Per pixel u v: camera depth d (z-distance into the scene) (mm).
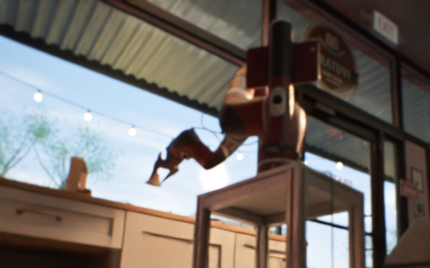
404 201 3740
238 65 2901
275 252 2057
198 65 4969
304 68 1387
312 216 1341
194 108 5693
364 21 3741
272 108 1314
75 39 4606
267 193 1133
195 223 1315
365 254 1203
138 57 4815
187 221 1780
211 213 1326
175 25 2581
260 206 1385
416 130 6274
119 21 4302
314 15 3659
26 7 4186
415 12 3623
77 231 1519
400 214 3730
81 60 4834
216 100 5645
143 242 1660
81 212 1532
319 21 3492
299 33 4313
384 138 3806
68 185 1751
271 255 1976
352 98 5523
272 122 1298
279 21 1388
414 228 2021
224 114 1433
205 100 5722
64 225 1496
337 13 3593
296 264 979
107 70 5004
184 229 1768
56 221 1483
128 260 1604
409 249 2018
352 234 1213
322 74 3404
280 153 1254
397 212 3760
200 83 5332
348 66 3631
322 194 1122
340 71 3552
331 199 1064
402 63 4143
